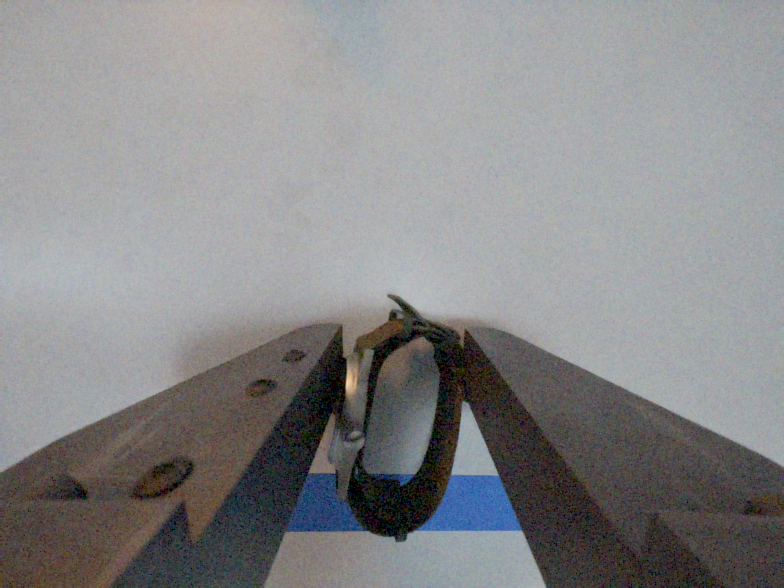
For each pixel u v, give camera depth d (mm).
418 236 111
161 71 102
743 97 121
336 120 107
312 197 107
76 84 100
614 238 117
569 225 116
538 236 115
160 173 102
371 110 108
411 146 110
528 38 113
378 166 109
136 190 102
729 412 123
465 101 111
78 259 101
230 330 105
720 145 120
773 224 123
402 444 111
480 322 113
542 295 115
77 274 101
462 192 112
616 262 118
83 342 101
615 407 51
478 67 111
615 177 117
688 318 121
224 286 105
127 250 102
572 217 116
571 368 67
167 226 103
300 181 107
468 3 111
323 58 106
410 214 110
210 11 103
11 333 99
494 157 113
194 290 104
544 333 115
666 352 120
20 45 98
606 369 118
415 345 111
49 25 99
